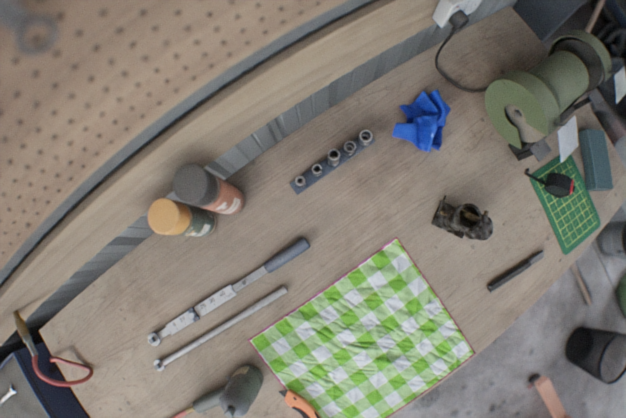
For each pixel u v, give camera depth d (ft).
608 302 5.141
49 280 1.709
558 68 1.858
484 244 2.350
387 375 2.239
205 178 1.589
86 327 2.264
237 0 0.905
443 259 2.339
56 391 2.229
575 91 1.876
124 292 2.303
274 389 2.231
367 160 2.417
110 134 1.060
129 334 2.265
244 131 1.929
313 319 2.289
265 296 2.309
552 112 1.740
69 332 2.255
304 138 2.435
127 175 1.452
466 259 2.338
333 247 2.348
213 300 2.259
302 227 2.364
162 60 0.933
